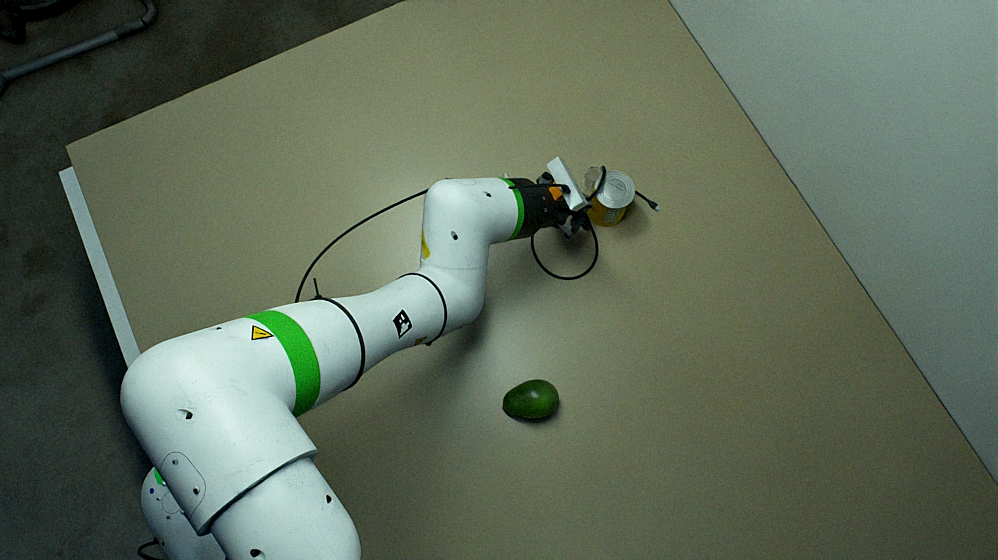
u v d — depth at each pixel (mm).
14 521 1770
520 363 1152
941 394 1126
